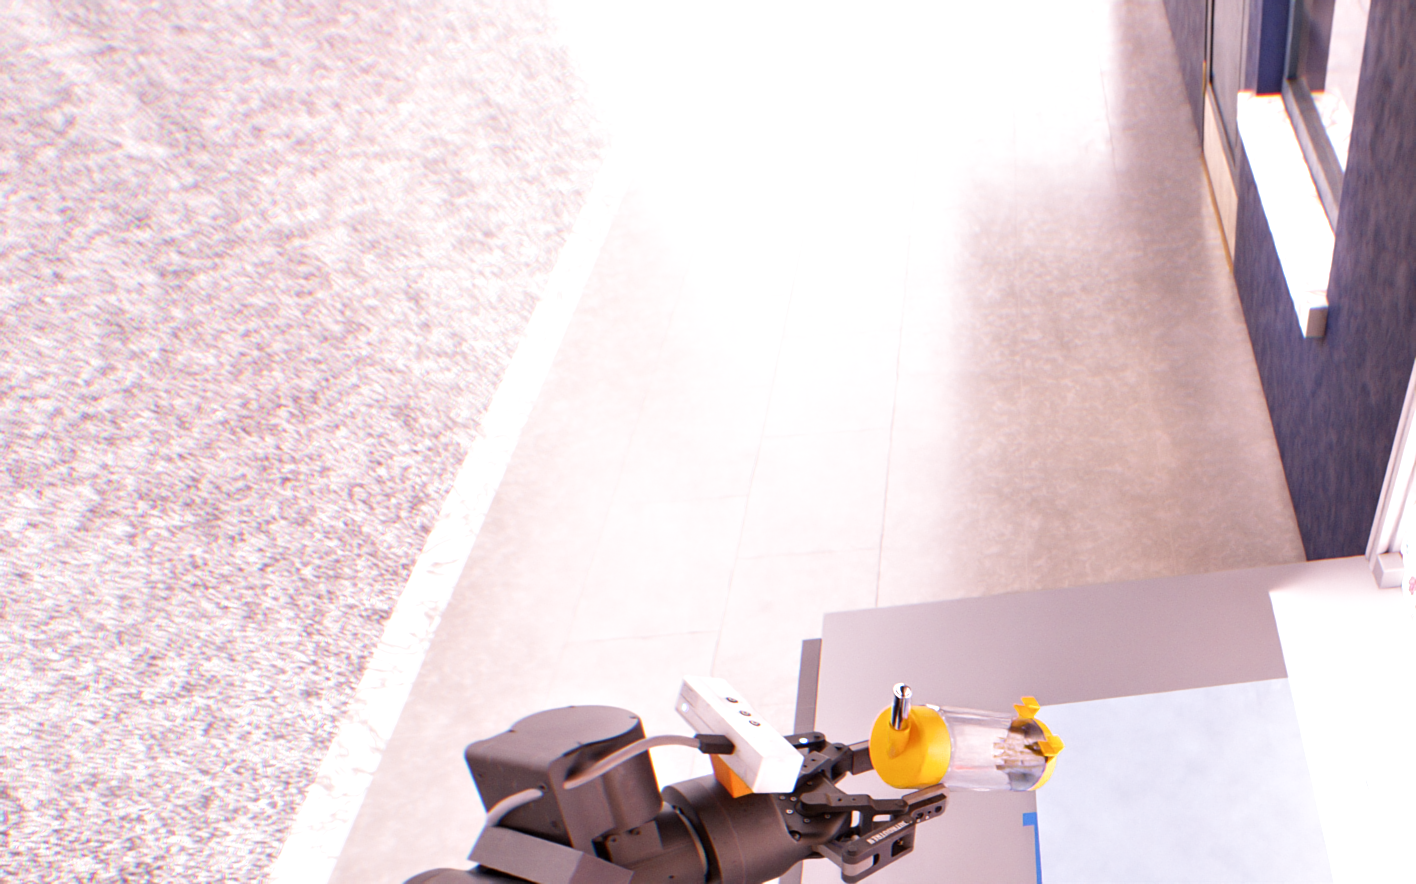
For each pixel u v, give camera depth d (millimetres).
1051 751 665
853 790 1117
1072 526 2531
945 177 3600
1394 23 1455
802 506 2599
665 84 4113
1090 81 4031
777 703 2223
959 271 3236
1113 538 2502
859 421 2798
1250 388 2841
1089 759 1133
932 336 3028
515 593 2441
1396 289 1558
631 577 2464
